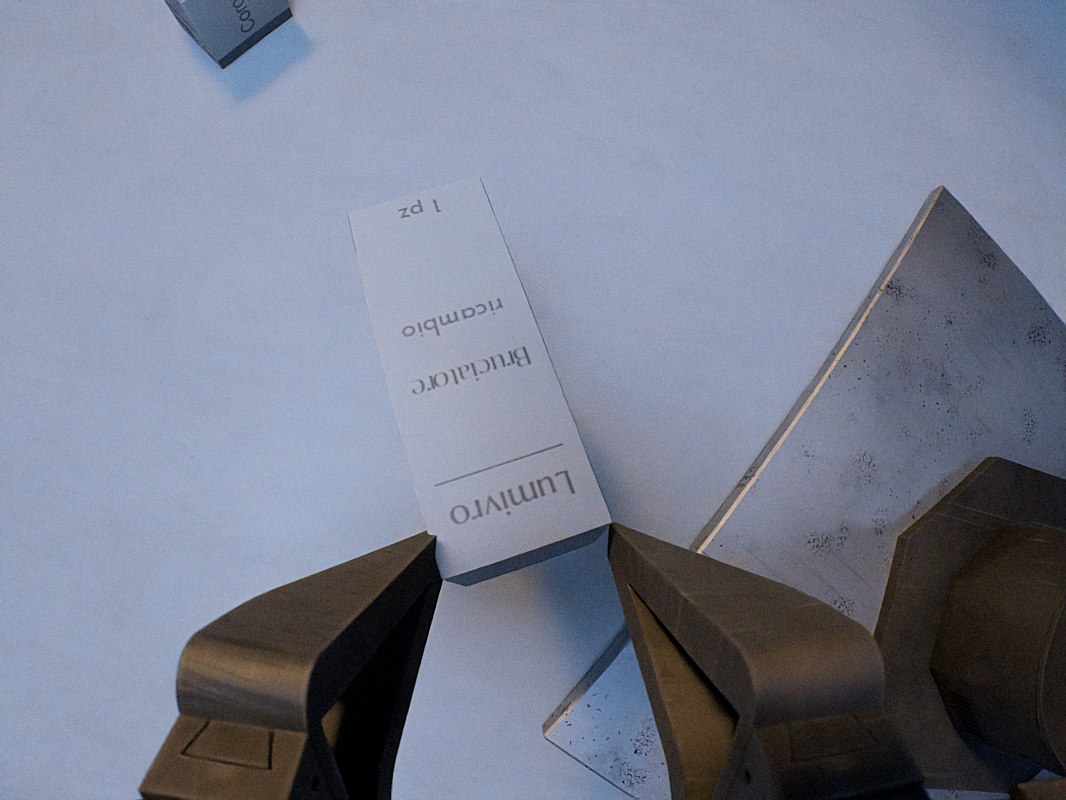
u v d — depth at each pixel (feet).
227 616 0.244
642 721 0.854
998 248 1.032
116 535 0.854
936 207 1.026
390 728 0.309
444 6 1.031
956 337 0.992
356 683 0.332
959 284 1.008
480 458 0.446
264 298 0.930
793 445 0.932
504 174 0.995
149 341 0.902
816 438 0.938
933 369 0.978
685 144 1.036
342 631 0.245
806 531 0.916
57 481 0.853
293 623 0.247
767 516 0.913
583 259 0.988
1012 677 0.697
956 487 0.947
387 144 0.983
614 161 1.017
